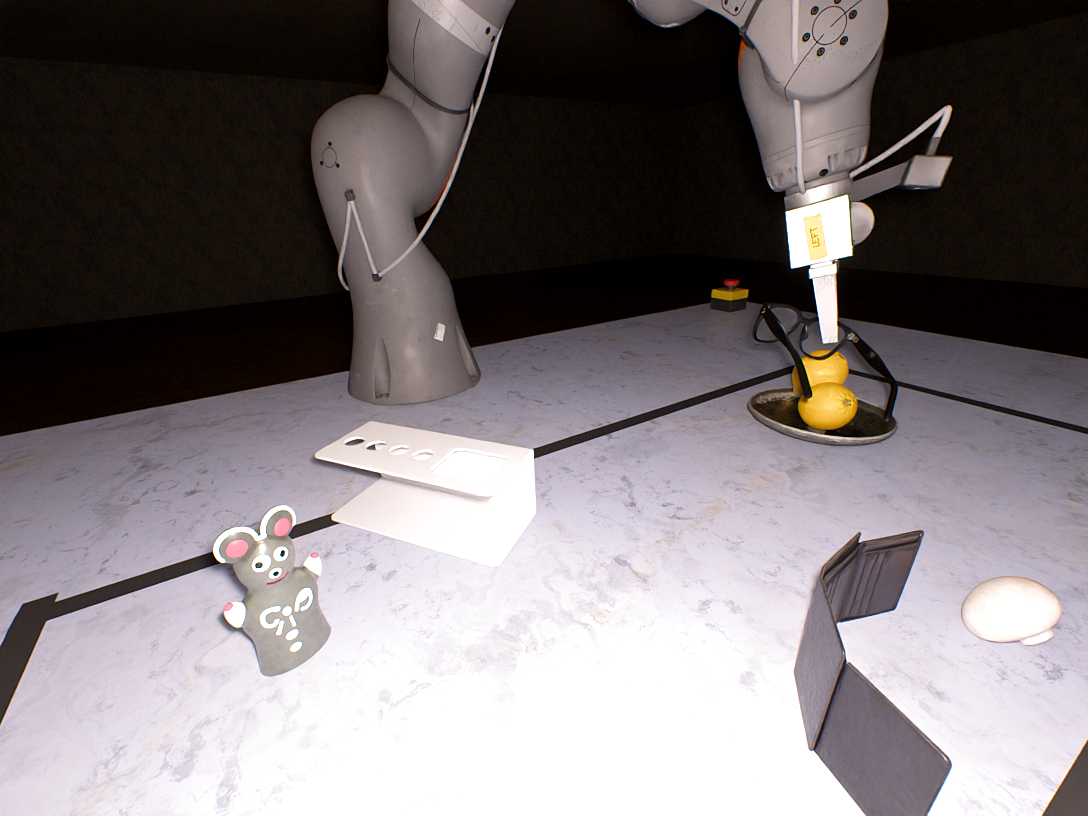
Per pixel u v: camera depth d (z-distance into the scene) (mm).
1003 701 293
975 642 332
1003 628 314
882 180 496
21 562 451
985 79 5345
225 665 339
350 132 626
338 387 866
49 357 4148
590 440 635
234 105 5550
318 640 346
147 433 713
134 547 465
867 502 485
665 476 545
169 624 375
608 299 5550
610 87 6888
